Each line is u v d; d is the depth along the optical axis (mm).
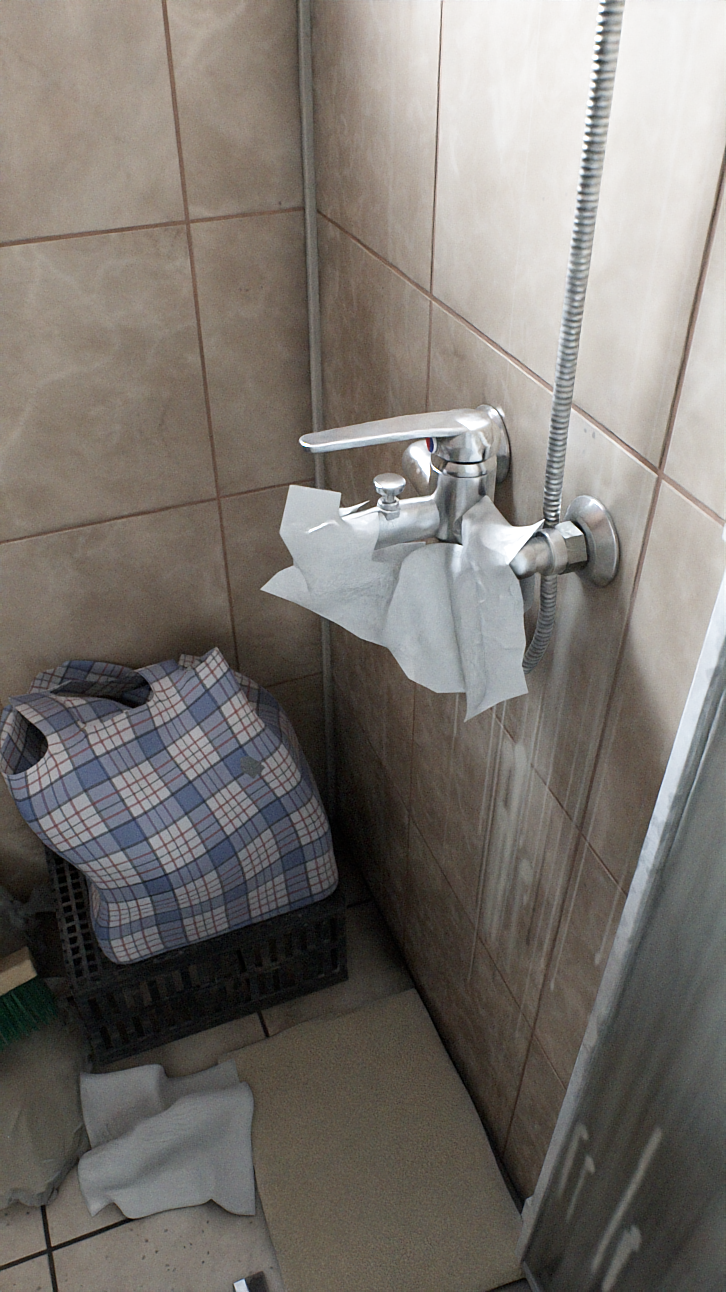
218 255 990
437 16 658
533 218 611
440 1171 1175
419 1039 1312
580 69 527
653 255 510
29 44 813
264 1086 1259
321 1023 1330
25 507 1080
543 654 752
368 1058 1291
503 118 614
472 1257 1094
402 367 878
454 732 983
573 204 567
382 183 817
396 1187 1162
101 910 1107
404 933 1385
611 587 634
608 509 615
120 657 1261
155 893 1082
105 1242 1117
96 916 1120
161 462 1111
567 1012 880
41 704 1086
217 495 1168
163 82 872
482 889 1019
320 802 1198
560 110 554
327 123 901
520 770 846
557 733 762
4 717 1238
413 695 1080
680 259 491
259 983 1389
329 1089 1259
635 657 627
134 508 1135
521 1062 1035
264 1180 1167
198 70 876
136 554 1174
